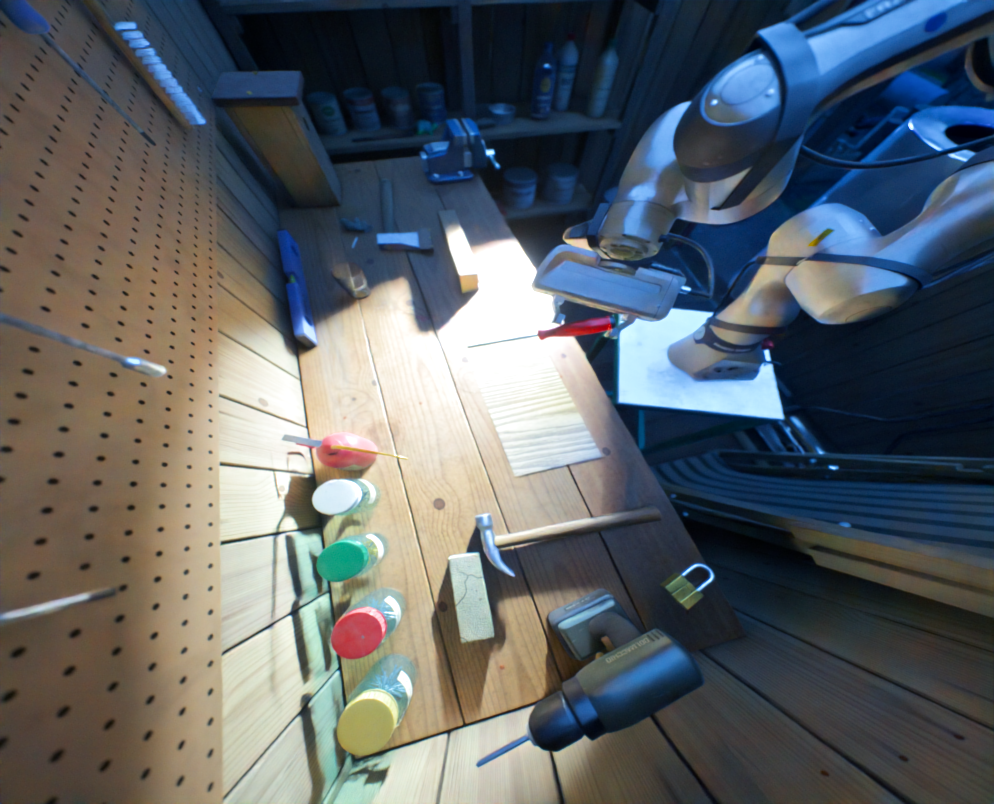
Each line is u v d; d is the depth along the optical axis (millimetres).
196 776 233
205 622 279
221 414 416
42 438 216
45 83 310
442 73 1323
